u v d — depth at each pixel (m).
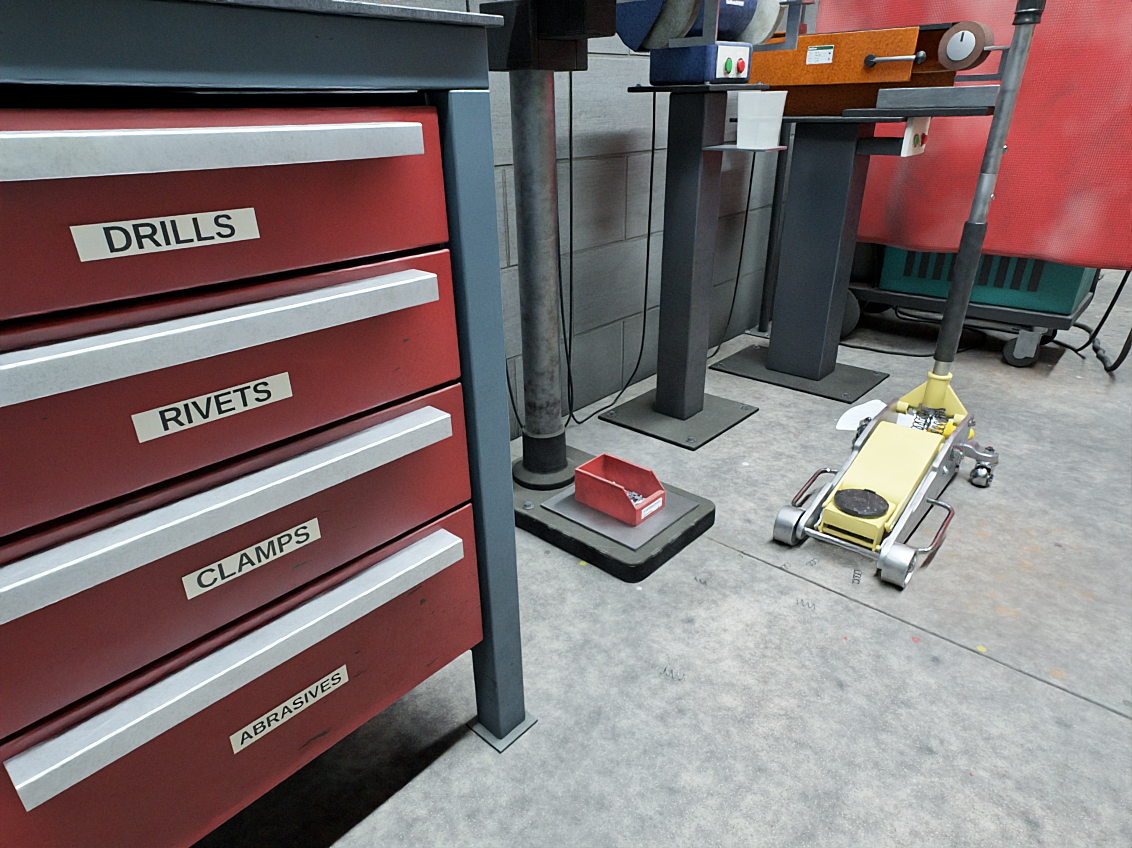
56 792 0.526
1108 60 1.823
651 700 1.060
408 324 0.680
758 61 2.011
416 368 0.702
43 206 0.450
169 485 0.559
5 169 0.406
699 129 1.624
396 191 0.630
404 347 0.684
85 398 0.496
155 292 0.510
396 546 0.749
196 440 0.560
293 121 0.547
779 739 0.995
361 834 0.877
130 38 0.455
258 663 0.622
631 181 1.934
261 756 0.696
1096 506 1.542
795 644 1.165
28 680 0.521
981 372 2.275
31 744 0.536
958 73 1.990
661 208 2.071
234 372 0.567
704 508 1.464
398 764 0.966
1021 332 2.257
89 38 0.440
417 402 0.715
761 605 1.254
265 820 0.897
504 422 0.811
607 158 1.836
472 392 0.764
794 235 2.092
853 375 2.241
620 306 2.056
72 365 0.455
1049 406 2.025
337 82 0.558
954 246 2.157
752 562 1.369
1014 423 1.926
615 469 1.514
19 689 0.519
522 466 1.579
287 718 0.705
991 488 1.615
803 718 1.028
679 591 1.291
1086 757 0.970
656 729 1.012
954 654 1.143
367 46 0.569
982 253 2.140
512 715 0.994
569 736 1.002
